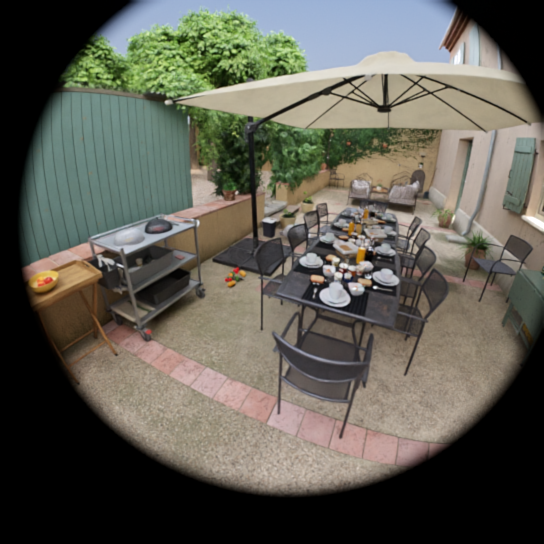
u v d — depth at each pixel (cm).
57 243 217.6
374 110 348.7
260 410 157.2
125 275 182.2
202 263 357.9
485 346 213.1
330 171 1114.9
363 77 278.8
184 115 356.0
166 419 142.6
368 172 1054.7
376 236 273.6
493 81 160.7
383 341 225.5
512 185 326.2
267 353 207.7
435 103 299.4
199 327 232.3
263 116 314.5
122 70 1054.2
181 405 154.4
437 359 202.3
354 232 282.8
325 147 1060.4
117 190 276.9
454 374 185.0
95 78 805.7
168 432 133.9
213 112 359.6
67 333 182.2
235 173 460.1
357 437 139.9
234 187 426.3
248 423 147.4
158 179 333.2
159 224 227.2
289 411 157.7
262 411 156.5
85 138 229.0
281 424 148.3
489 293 305.2
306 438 139.6
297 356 118.0
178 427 138.6
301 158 645.7
